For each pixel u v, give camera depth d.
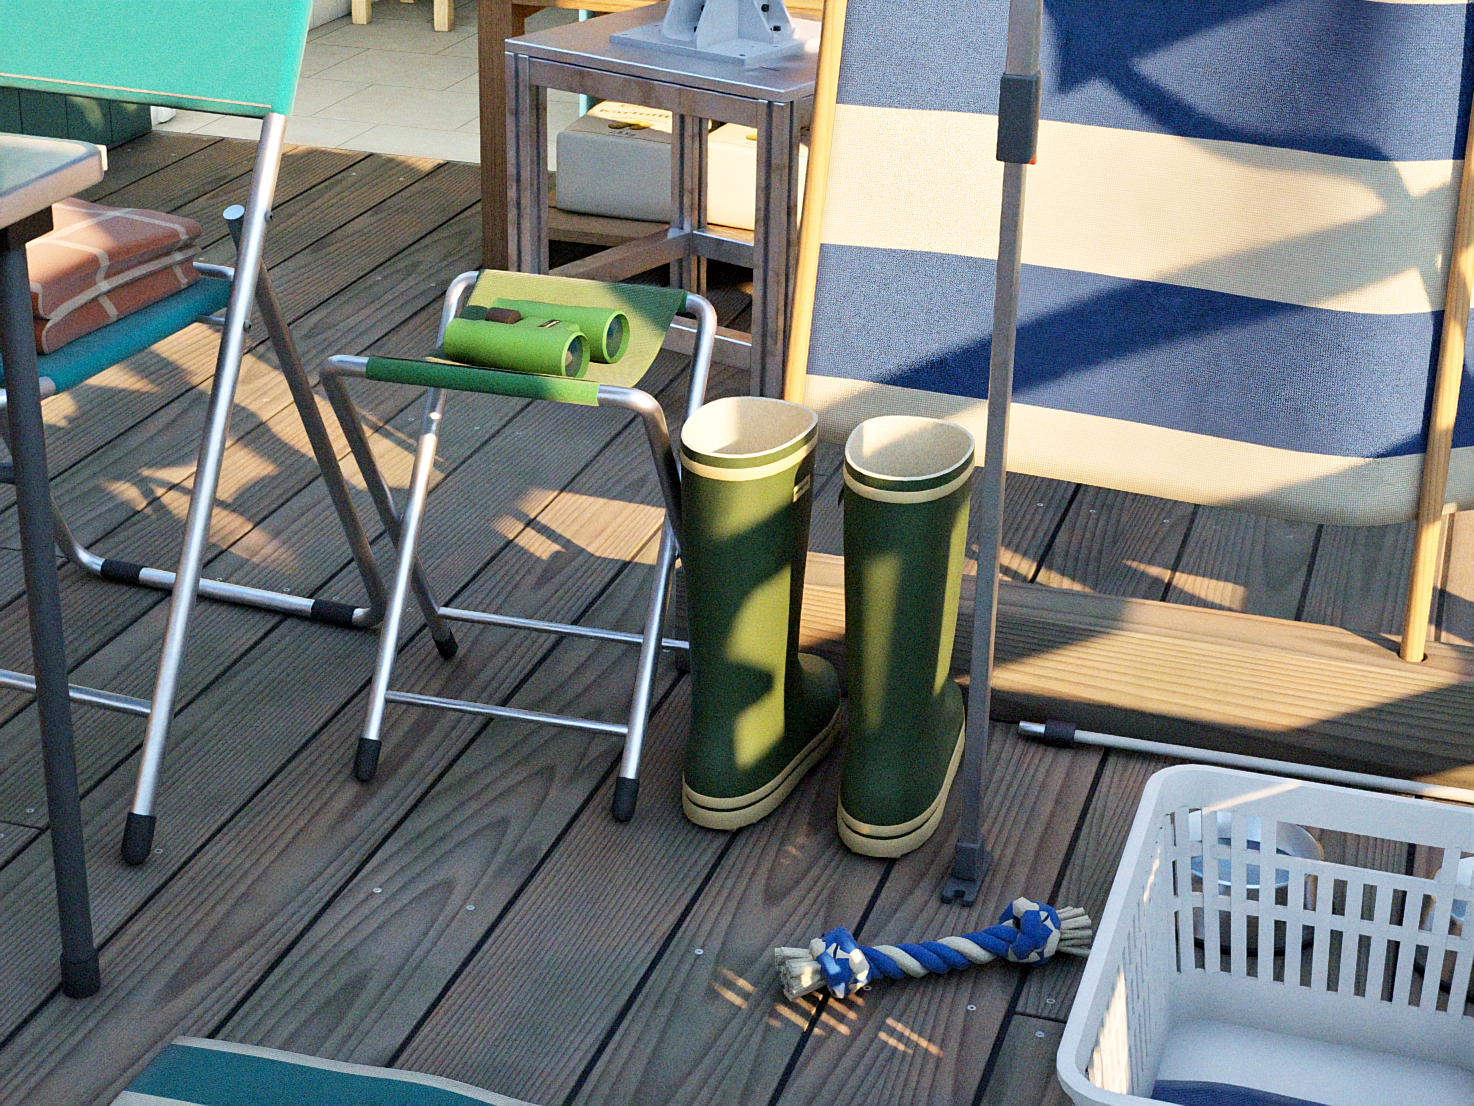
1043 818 2.352
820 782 2.408
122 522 2.964
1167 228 2.396
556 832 2.309
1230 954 2.140
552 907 2.188
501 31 3.750
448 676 2.599
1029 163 2.009
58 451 3.162
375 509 3.010
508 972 2.092
